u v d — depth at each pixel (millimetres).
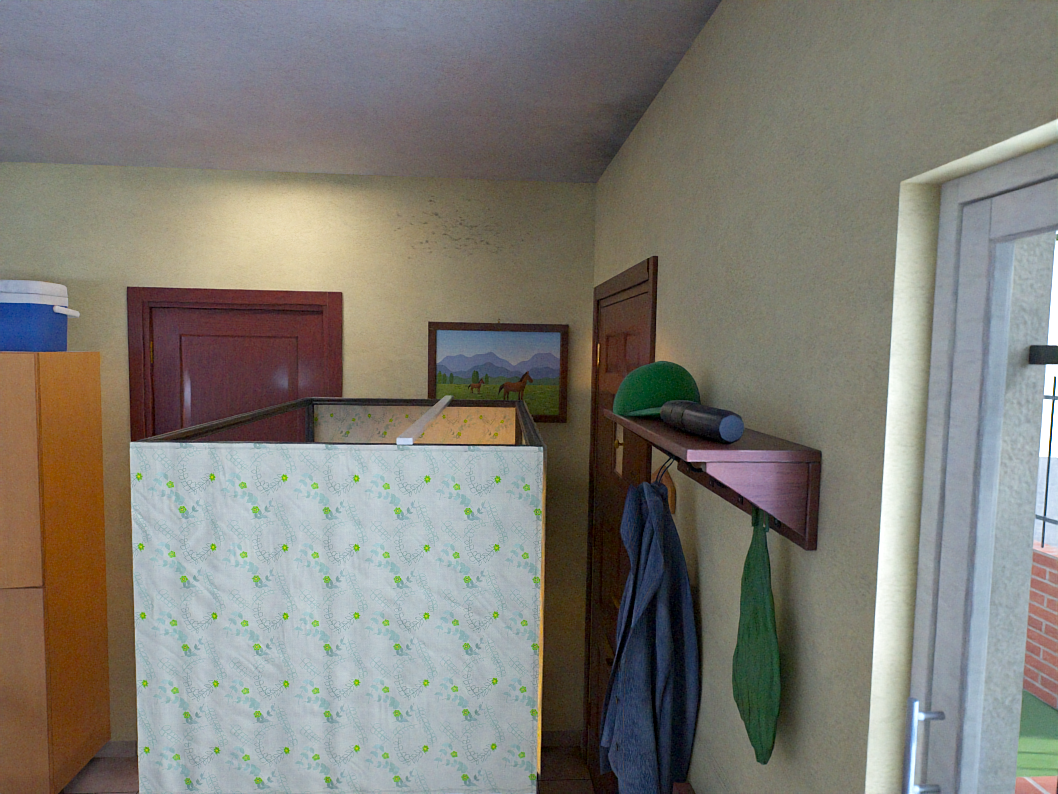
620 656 1596
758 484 978
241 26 1580
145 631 1535
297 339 2980
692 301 1597
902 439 827
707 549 1468
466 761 1594
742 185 1296
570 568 3125
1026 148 665
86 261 2872
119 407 2927
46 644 2575
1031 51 612
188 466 1509
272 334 2970
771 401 1153
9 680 2568
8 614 2549
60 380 2636
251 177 2895
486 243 2987
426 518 1542
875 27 859
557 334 3026
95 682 2904
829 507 957
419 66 1786
